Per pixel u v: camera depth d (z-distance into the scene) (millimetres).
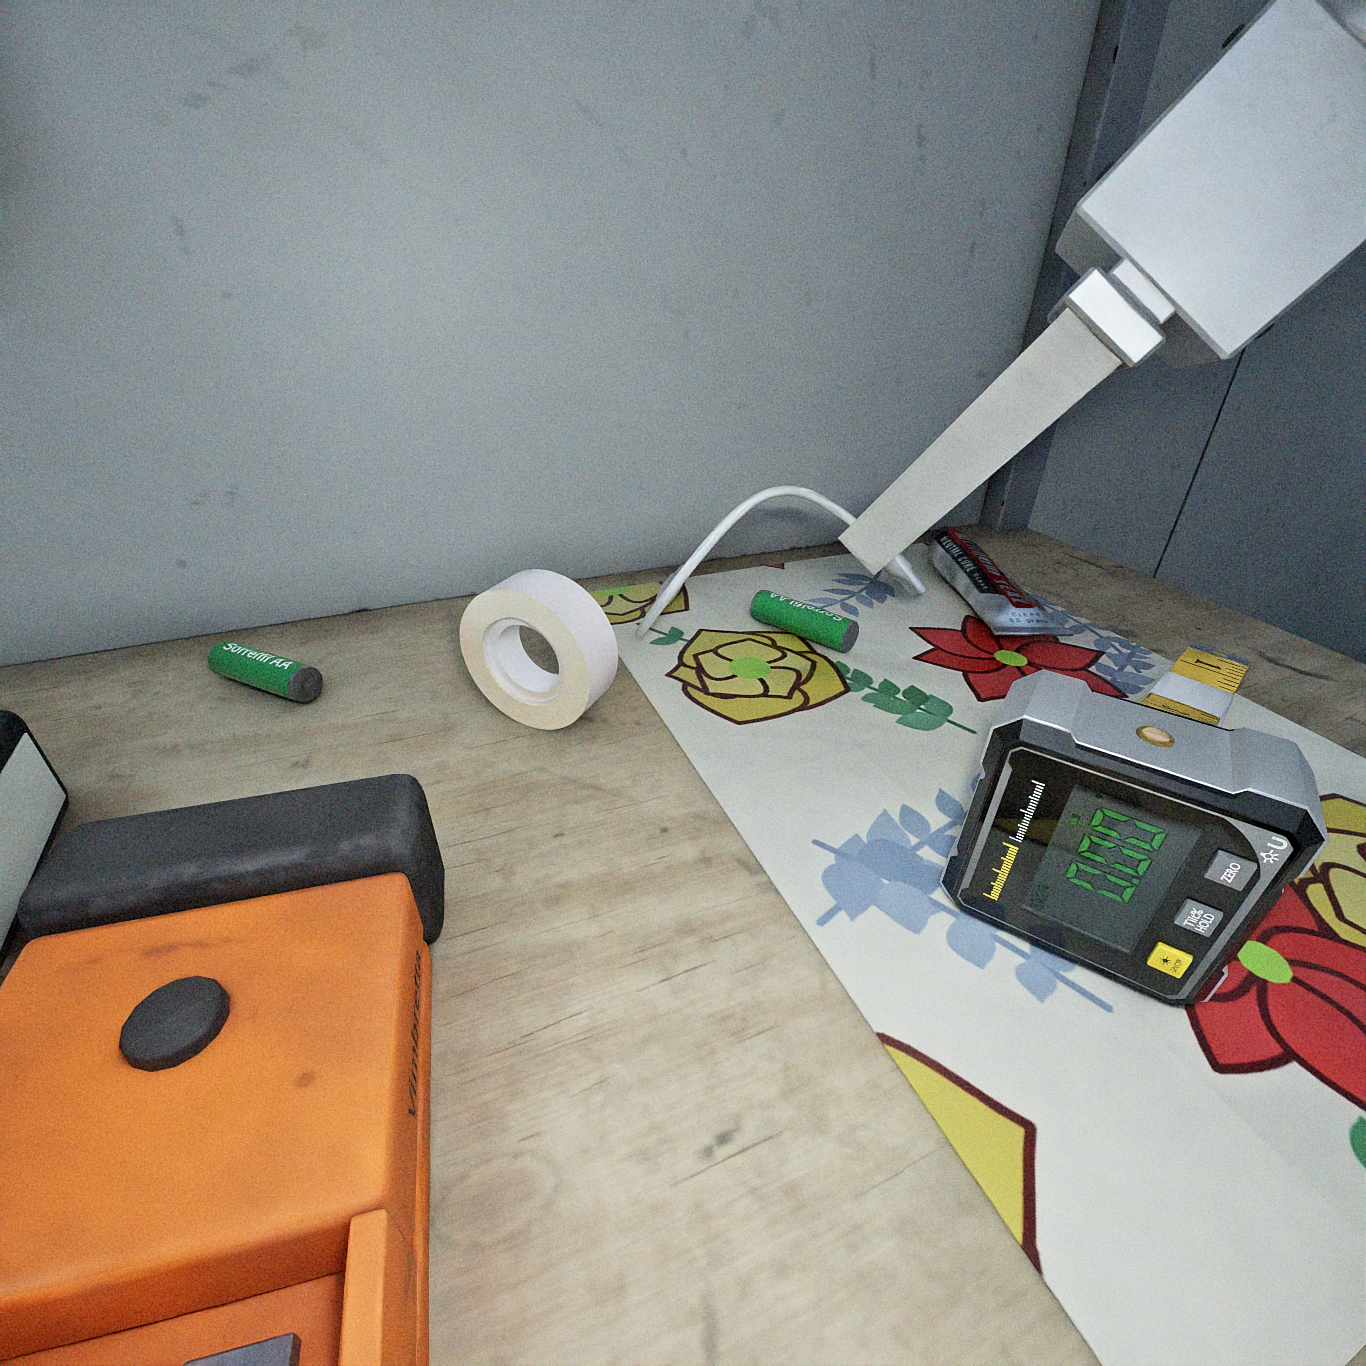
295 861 131
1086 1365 93
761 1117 124
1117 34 297
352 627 299
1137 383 469
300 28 207
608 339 295
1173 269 178
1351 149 155
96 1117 93
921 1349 95
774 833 189
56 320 220
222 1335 87
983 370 381
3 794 158
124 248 218
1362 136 153
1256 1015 140
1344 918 163
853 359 346
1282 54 153
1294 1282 100
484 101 236
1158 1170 115
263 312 242
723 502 359
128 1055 98
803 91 273
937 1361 94
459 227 253
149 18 192
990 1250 106
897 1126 123
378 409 273
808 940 159
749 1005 144
